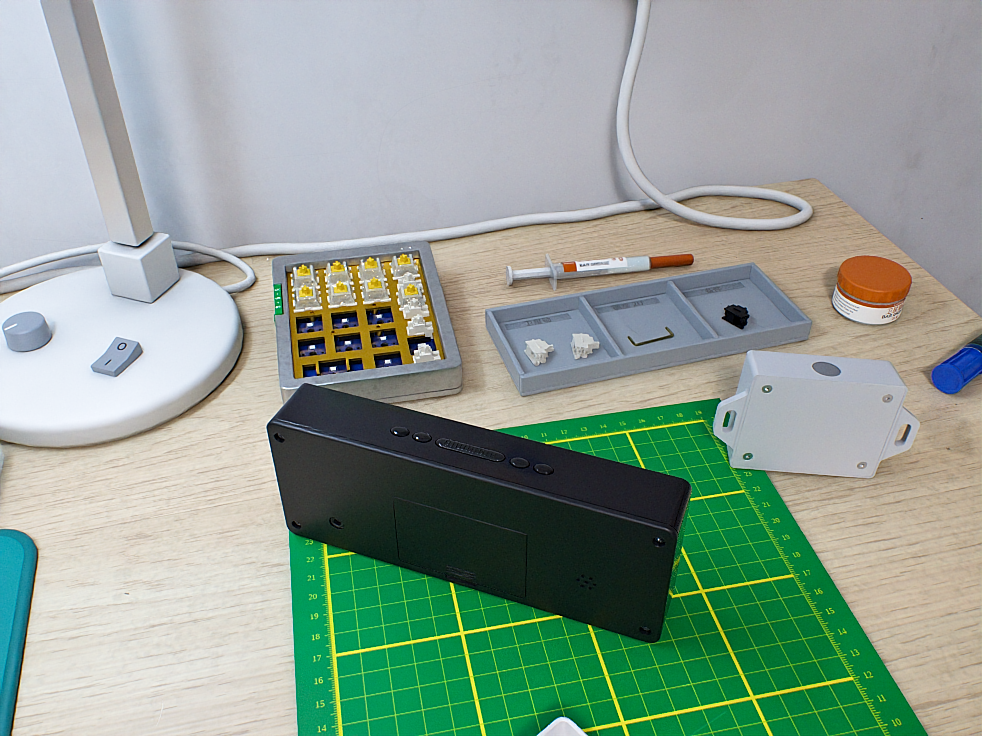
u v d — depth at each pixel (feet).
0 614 1.234
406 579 1.276
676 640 1.197
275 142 1.898
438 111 1.949
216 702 1.141
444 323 1.639
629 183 2.177
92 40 1.458
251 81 1.812
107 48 1.709
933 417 1.553
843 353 1.692
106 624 1.232
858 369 1.369
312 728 1.102
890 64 2.168
